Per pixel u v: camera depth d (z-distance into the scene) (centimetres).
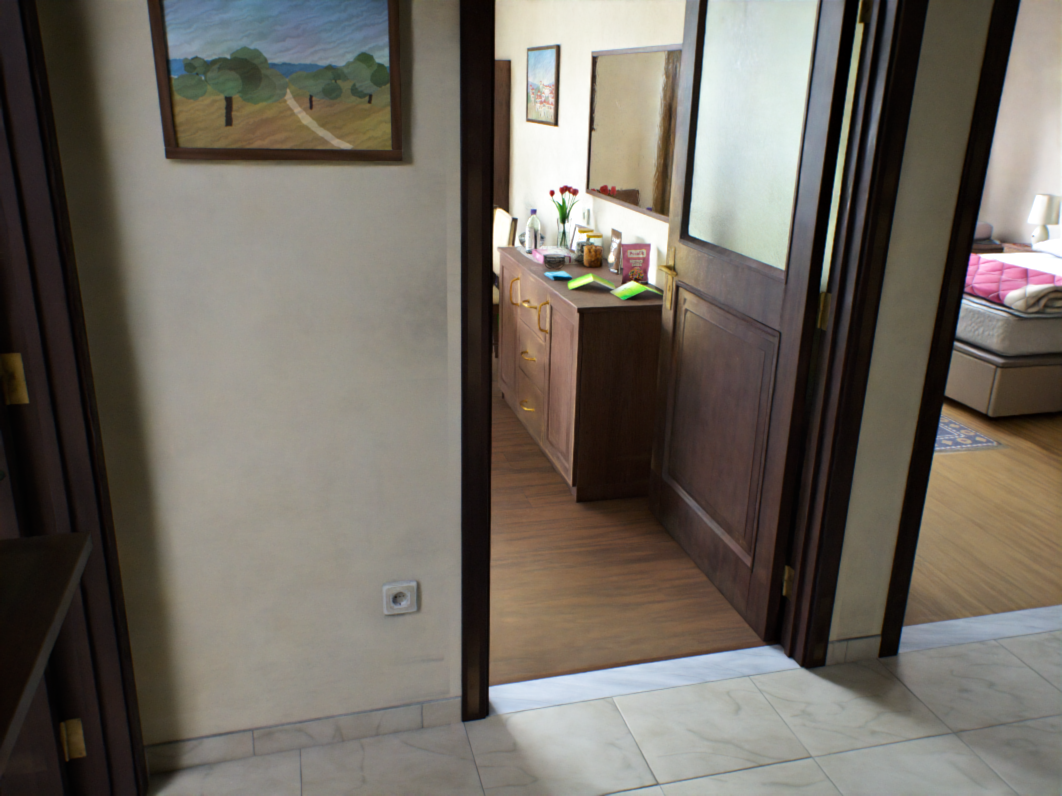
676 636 279.8
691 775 223.9
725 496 295.5
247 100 177.4
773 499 265.0
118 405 191.4
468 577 225.9
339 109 182.3
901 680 262.3
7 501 175.3
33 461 179.0
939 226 230.0
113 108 173.5
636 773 224.0
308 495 209.0
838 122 227.7
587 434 358.7
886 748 235.2
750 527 281.7
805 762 229.4
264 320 193.6
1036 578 319.8
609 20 413.3
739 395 281.8
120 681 198.9
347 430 206.4
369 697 231.0
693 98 299.6
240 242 187.2
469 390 209.7
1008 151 714.2
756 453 274.5
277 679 222.4
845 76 224.2
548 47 498.0
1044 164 682.1
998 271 508.4
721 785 221.0
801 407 252.7
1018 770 229.4
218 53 173.4
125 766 205.8
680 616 290.4
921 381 244.3
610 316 344.7
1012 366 455.5
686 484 325.8
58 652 193.1
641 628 283.4
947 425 461.6
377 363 203.1
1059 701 255.8
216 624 213.5
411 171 191.5
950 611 297.8
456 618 230.3
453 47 185.8
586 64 447.3
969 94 220.1
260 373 197.0
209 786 217.2
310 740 229.4
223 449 200.3
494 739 234.2
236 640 216.2
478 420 212.8
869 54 216.4
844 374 237.1
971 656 274.5
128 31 170.1
